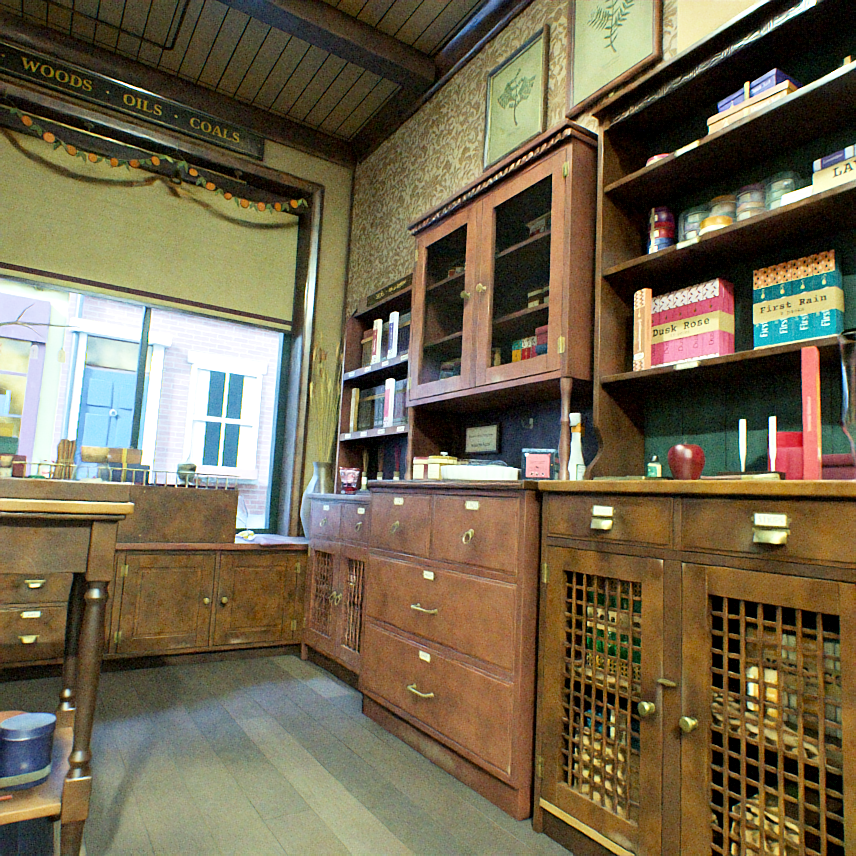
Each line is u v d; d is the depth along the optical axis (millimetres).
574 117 2252
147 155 3362
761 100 1457
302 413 3597
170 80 3265
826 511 1042
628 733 1333
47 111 3033
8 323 2558
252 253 3677
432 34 2888
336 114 3531
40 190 3105
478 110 2789
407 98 3286
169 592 2756
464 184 2823
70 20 2910
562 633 1522
